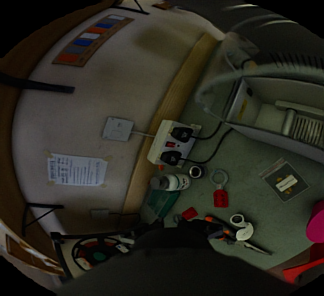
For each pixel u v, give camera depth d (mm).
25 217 194
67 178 348
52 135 266
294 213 156
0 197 95
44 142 258
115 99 325
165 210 449
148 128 441
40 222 308
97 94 286
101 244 260
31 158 244
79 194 401
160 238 75
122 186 503
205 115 371
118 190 501
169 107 418
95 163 389
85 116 302
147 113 408
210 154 344
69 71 191
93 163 385
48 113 228
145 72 317
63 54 130
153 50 271
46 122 237
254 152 254
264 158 235
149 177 533
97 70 238
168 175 355
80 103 273
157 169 522
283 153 203
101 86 278
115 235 381
